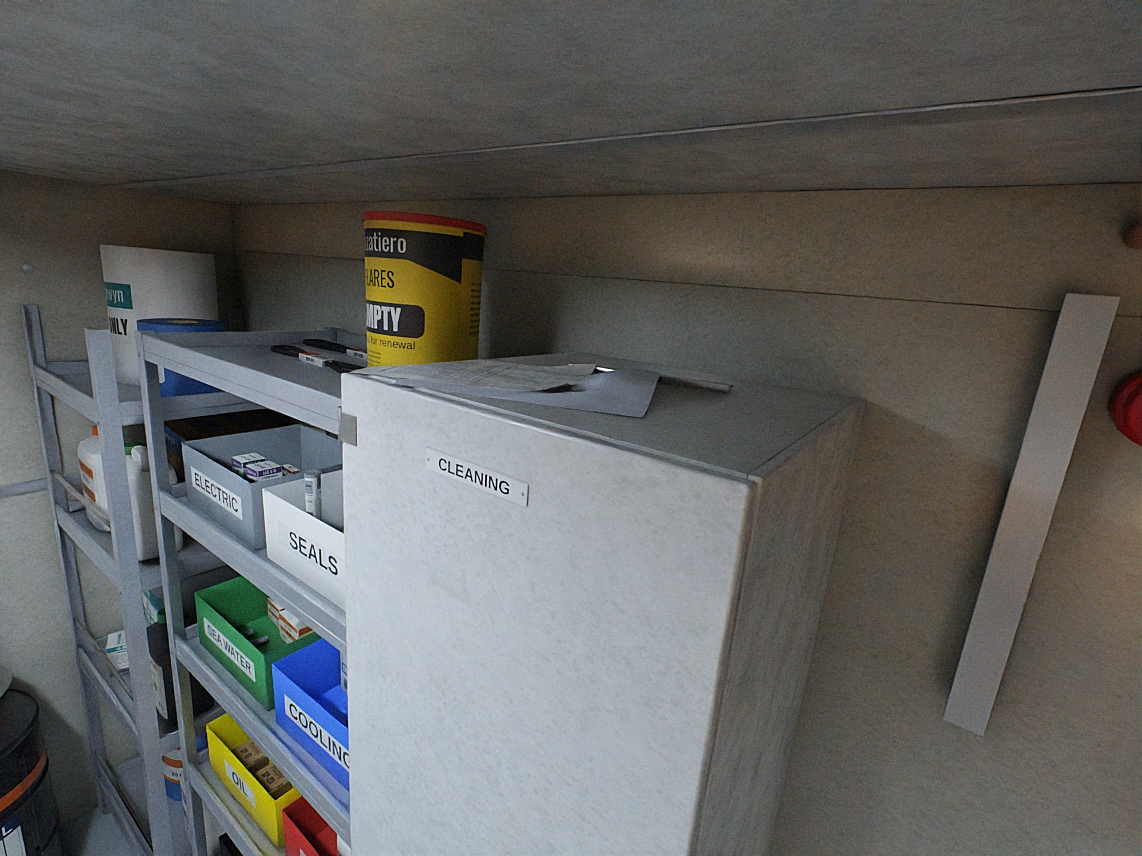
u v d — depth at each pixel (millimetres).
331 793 1035
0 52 514
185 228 1762
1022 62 359
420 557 637
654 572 451
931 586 798
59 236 1528
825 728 921
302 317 1691
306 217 1598
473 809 650
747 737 578
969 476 751
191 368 1054
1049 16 304
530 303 1157
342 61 462
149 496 1398
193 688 1528
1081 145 511
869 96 439
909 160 611
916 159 604
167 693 1487
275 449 1456
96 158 1101
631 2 327
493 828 633
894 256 764
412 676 684
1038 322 685
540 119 577
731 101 476
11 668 1635
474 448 556
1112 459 664
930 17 315
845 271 802
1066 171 600
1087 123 456
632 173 804
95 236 1589
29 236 1480
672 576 442
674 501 431
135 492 1374
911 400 778
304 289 1661
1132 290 633
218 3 375
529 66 438
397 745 730
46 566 1653
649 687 472
